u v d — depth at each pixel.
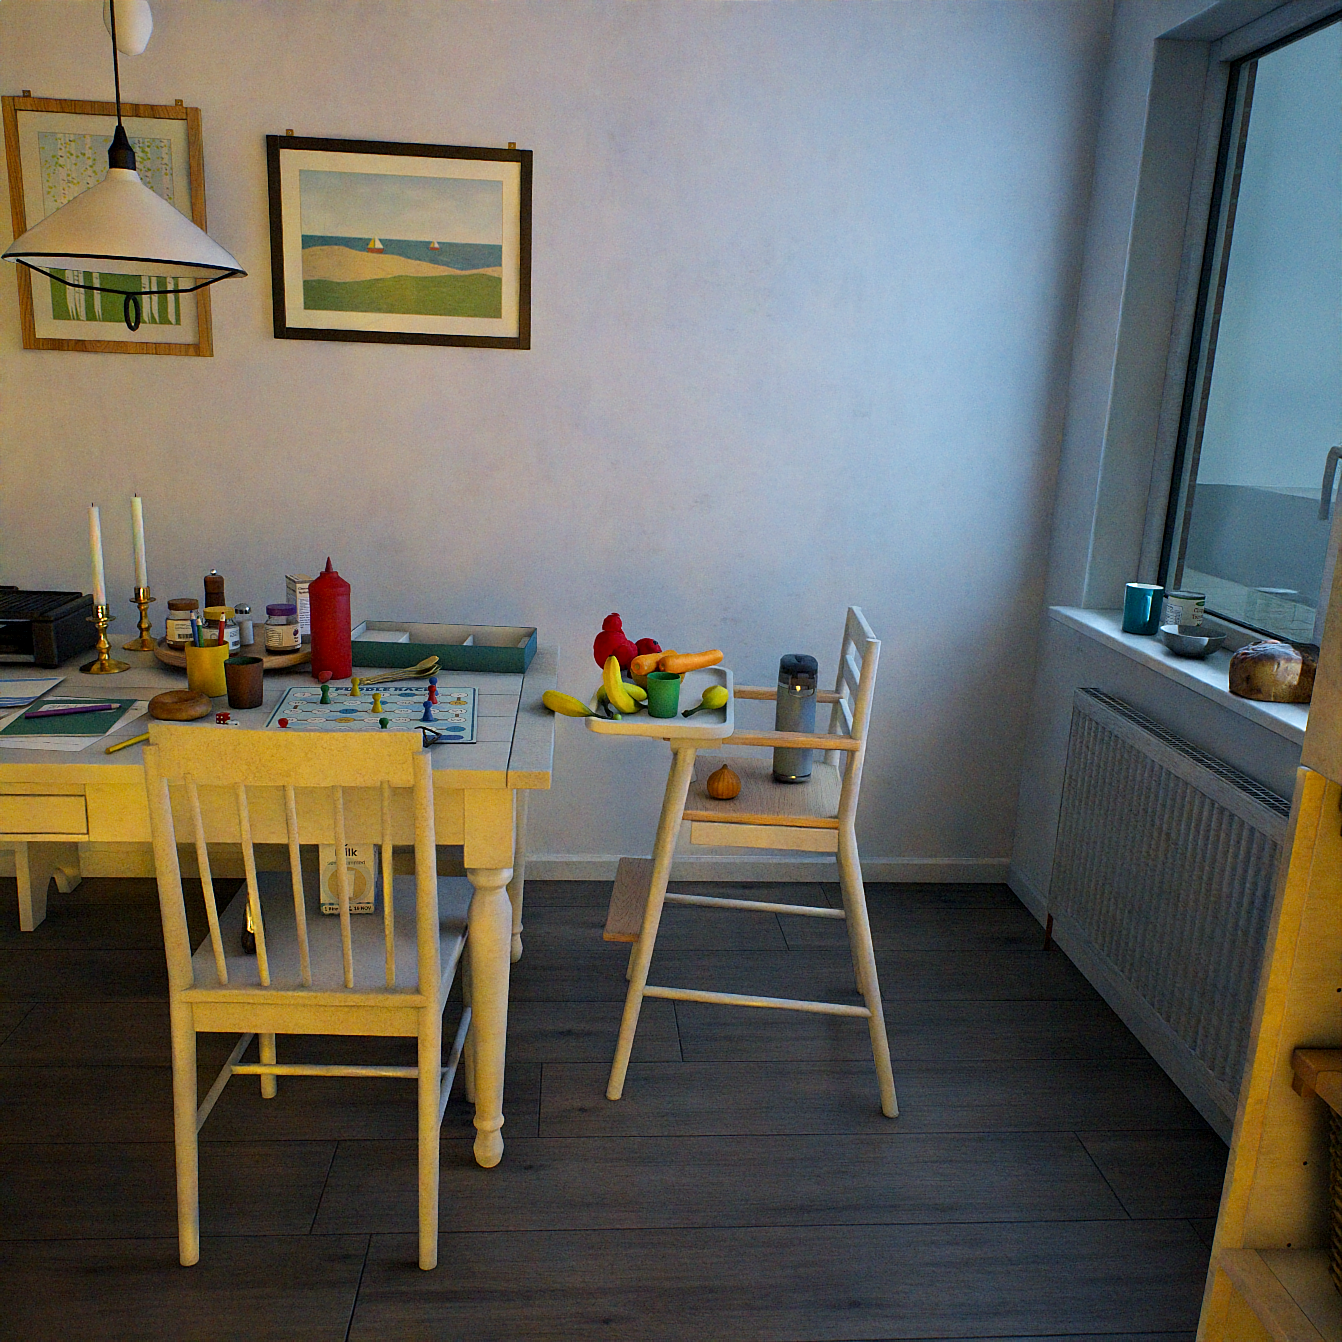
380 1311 1.760
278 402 2.931
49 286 2.816
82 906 3.007
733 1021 2.598
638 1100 2.300
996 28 2.848
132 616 3.031
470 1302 1.784
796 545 3.119
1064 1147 2.212
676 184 2.878
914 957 2.925
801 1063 2.448
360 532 3.024
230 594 3.037
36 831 1.866
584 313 2.935
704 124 2.850
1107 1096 2.379
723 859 3.312
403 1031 1.792
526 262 2.875
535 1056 2.433
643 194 2.878
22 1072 2.305
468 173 2.827
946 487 3.112
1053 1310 1.817
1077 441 3.007
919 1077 2.416
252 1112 2.213
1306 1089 1.143
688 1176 2.087
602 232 2.892
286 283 2.855
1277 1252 1.201
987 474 3.112
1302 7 2.318
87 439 2.917
